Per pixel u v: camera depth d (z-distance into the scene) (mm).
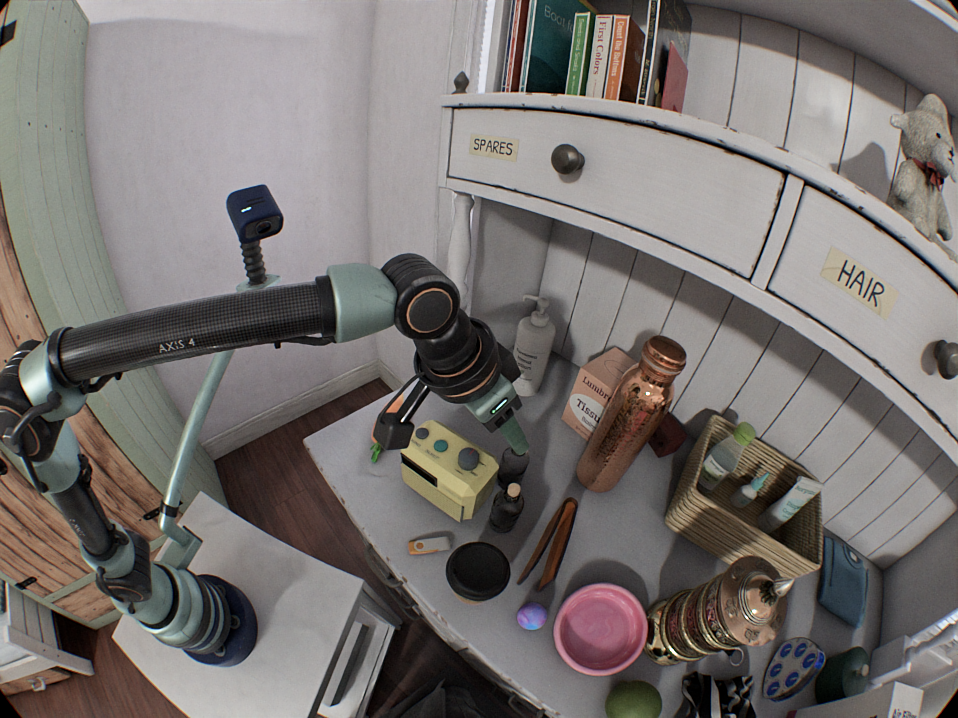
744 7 177
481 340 260
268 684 265
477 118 324
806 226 150
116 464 470
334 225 1289
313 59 801
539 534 410
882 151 146
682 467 511
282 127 892
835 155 214
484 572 275
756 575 192
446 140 369
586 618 303
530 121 283
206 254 921
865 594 186
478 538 400
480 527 413
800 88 204
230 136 768
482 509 437
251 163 885
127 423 504
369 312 174
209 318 132
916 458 186
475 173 363
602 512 441
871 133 148
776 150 140
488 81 359
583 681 239
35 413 57
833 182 115
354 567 1045
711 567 349
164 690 157
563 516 399
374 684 614
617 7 321
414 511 423
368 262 1523
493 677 508
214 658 243
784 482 396
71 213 326
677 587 332
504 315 674
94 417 400
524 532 411
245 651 288
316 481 1329
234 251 1007
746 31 211
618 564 370
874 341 127
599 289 619
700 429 553
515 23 289
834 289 147
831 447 342
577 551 389
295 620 377
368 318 176
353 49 873
